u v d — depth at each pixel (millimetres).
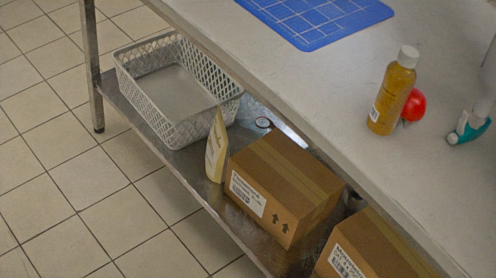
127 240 1663
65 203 1733
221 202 1456
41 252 1631
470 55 1001
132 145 1874
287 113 899
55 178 1788
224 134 1363
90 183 1780
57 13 2308
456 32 1046
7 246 1639
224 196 1467
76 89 2027
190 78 1717
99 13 2308
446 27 1053
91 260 1621
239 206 1450
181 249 1650
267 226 1389
